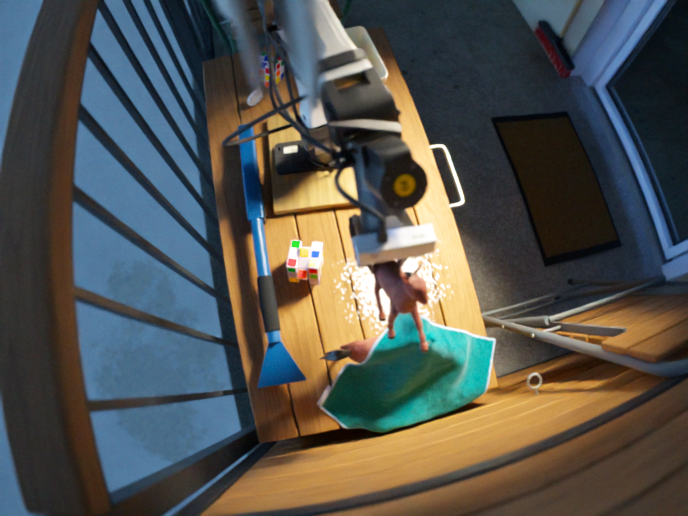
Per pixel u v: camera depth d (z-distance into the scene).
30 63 0.346
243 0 1.137
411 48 1.636
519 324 0.905
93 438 0.316
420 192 0.465
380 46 0.972
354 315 0.815
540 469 0.316
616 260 1.396
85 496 0.247
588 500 0.214
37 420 0.258
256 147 0.907
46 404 0.261
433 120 1.544
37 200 0.302
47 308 0.280
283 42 0.618
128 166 0.583
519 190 1.469
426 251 0.491
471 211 1.452
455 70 1.605
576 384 0.659
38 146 0.316
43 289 0.283
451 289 0.822
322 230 0.857
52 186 0.309
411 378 0.722
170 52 0.919
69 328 0.299
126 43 0.601
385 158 0.439
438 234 0.850
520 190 1.464
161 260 0.672
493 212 1.450
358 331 0.808
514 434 0.477
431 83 1.588
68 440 0.256
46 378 0.266
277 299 0.826
